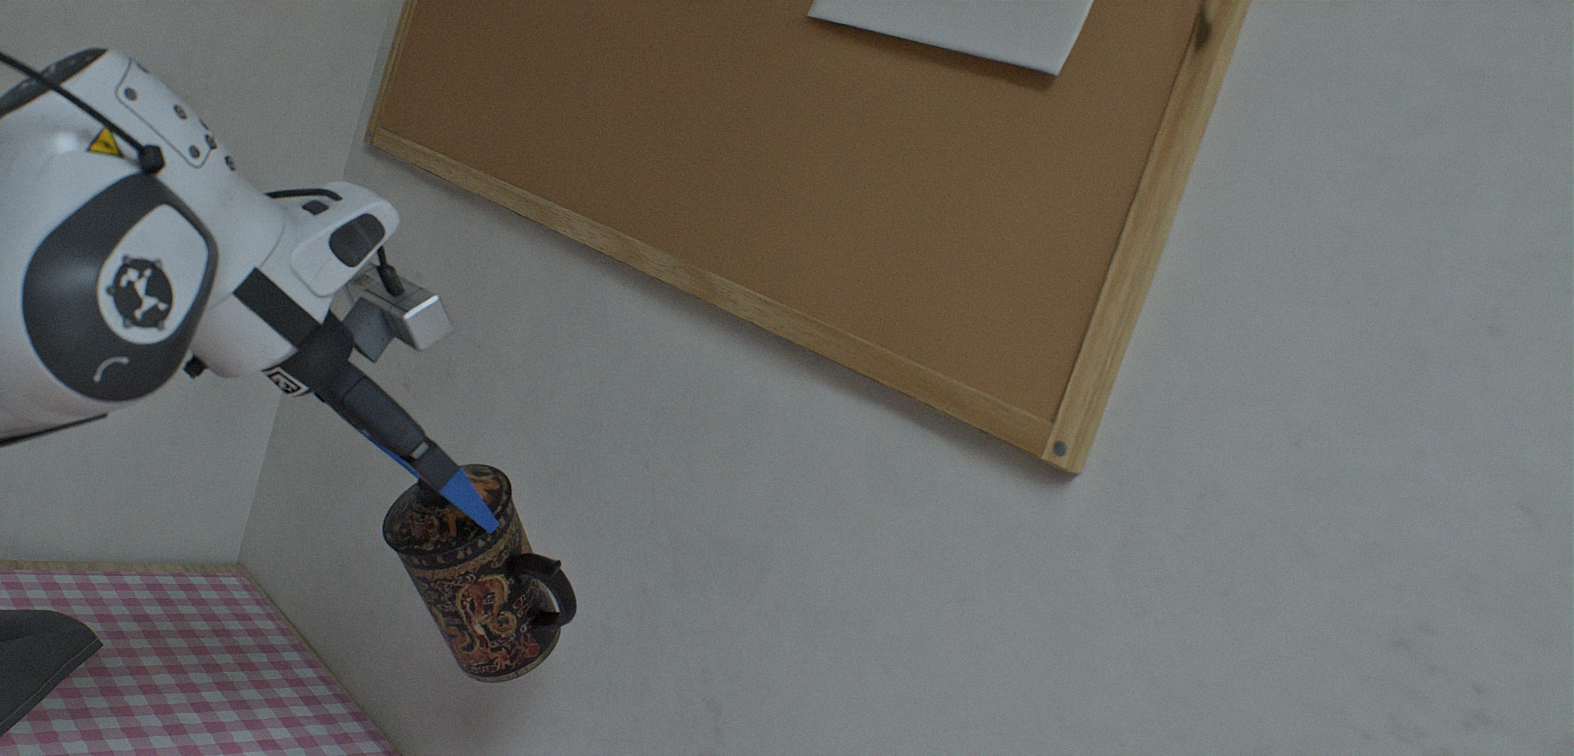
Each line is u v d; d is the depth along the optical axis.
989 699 0.705
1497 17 0.567
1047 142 0.716
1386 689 0.564
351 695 1.162
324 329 0.709
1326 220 0.611
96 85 0.584
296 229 0.685
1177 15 0.669
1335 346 0.600
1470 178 0.567
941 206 0.761
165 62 1.163
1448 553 0.554
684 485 0.897
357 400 0.707
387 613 1.143
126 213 0.570
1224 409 0.634
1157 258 0.666
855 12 0.823
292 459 1.308
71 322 0.542
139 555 1.294
